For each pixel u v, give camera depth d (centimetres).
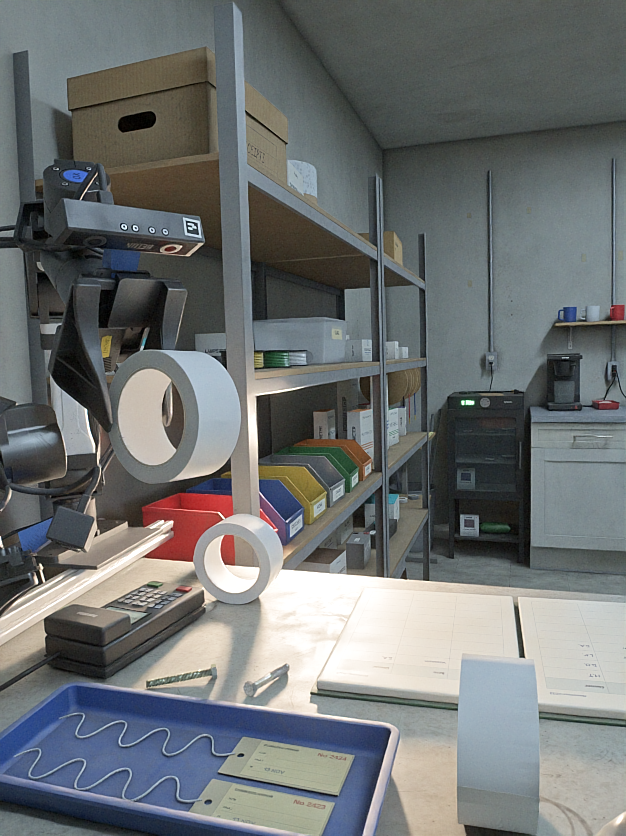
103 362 52.8
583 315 395.0
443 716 55.1
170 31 165.7
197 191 122.8
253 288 218.0
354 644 66.9
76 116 118.4
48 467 55.3
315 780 46.4
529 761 37.4
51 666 66.2
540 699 55.0
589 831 40.9
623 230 383.4
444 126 382.0
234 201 102.9
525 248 401.7
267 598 83.8
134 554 100.5
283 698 58.9
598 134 382.5
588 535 352.1
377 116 363.1
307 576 91.8
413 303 426.8
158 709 55.1
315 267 235.0
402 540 262.0
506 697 39.6
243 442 106.4
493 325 412.2
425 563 318.1
